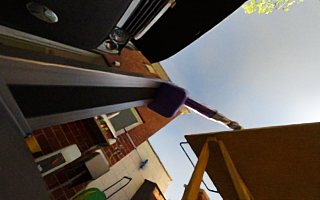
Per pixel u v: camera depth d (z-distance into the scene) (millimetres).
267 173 397
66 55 3264
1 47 195
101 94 339
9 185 71
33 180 140
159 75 5349
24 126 230
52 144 1247
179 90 584
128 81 398
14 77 175
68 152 1070
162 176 2280
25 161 153
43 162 908
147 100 646
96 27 551
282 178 375
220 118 648
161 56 1315
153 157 2352
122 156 1823
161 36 1158
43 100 227
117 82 359
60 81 229
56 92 236
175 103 625
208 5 889
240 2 814
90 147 1398
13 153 117
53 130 1314
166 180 2310
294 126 318
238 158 441
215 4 873
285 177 369
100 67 350
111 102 402
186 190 265
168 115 684
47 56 249
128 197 1582
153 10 592
